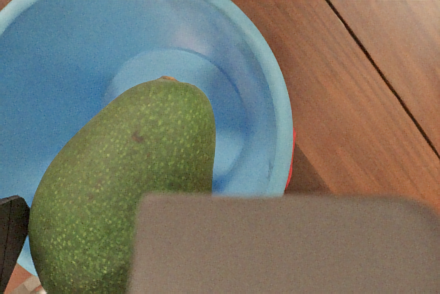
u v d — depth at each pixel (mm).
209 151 135
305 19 352
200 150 130
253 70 254
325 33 352
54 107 295
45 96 281
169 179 125
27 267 213
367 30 350
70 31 258
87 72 316
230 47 268
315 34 353
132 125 124
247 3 353
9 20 201
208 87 351
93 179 123
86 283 126
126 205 122
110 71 345
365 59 353
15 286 1231
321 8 350
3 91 234
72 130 322
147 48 343
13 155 251
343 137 361
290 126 198
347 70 355
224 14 195
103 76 341
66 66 286
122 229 122
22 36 221
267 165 238
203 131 131
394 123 357
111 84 355
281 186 201
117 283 126
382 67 353
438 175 360
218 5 194
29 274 1224
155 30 303
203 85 351
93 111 352
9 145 248
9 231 136
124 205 122
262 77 217
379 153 361
